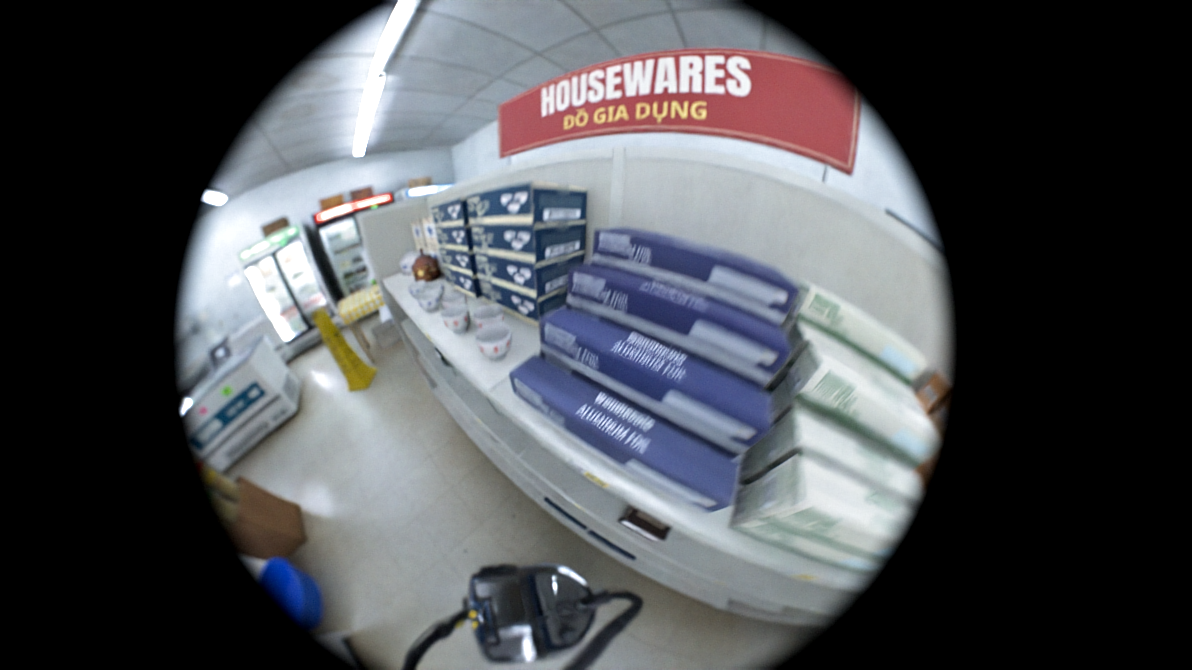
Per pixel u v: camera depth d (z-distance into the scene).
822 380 0.125
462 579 0.584
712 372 0.197
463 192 0.662
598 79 0.231
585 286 0.286
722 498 0.133
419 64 0.555
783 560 0.084
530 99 0.330
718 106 0.163
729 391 0.174
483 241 0.433
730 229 0.273
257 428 0.666
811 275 0.205
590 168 0.367
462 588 0.544
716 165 0.225
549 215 0.338
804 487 0.082
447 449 1.209
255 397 0.673
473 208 0.394
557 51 0.735
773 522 0.097
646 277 0.273
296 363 1.707
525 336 0.433
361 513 0.708
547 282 0.416
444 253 0.601
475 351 0.391
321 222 1.523
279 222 1.032
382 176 2.303
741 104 0.137
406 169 2.581
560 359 0.296
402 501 0.860
